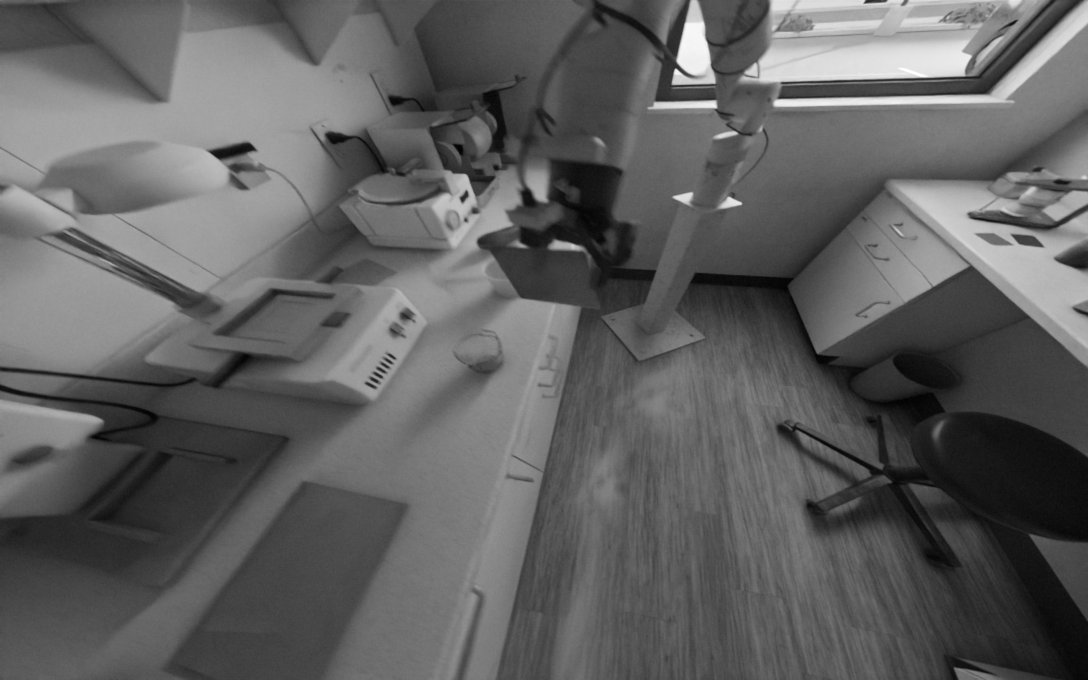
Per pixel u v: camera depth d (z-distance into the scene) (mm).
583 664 830
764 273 1704
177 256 518
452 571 338
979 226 875
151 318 499
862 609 874
